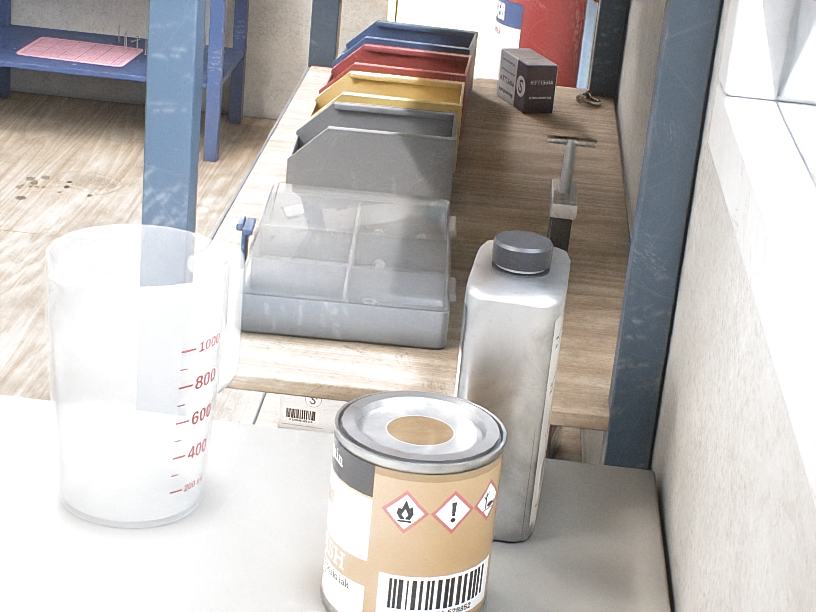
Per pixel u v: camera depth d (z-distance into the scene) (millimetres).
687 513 1091
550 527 1168
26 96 5136
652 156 1243
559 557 1131
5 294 3699
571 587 1097
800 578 715
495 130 2038
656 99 1228
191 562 1084
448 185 1730
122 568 1070
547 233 1635
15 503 1134
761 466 839
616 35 2204
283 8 5021
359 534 1006
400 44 2090
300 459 1229
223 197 4429
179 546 1101
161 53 1244
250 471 1205
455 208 1754
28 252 3943
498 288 1095
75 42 4899
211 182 4534
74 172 4510
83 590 1043
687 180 1247
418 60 2061
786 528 757
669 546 1163
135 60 4781
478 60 4115
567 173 1579
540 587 1094
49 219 4160
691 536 1060
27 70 5149
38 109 5020
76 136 4807
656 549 1153
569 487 1225
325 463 1226
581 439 2180
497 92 2189
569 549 1143
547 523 1173
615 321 1503
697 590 1008
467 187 1823
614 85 2227
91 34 5014
